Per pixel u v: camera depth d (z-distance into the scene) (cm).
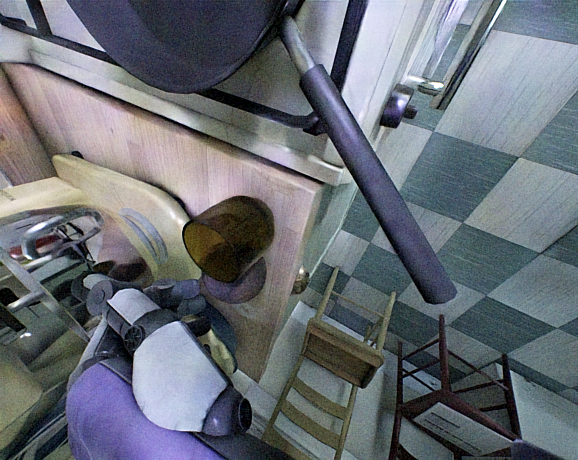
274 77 22.1
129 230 31.4
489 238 97.9
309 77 12.7
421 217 106.7
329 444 107.1
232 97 21.8
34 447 74.1
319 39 18.9
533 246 92.0
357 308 157.7
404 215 12.9
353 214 122.4
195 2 18.1
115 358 16.4
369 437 126.0
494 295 109.2
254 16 16.7
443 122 85.4
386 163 101.9
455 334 130.9
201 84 16.9
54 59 34.8
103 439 12.5
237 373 137.6
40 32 29.3
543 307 101.8
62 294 23.7
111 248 28.3
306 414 128.6
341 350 113.0
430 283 13.1
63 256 24.5
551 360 112.3
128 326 16.9
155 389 13.4
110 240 28.6
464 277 111.6
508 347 119.6
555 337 105.9
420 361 155.2
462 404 94.0
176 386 13.6
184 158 29.6
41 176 49.9
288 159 24.6
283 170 25.6
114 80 31.7
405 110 21.7
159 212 33.0
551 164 77.7
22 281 34.1
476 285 110.8
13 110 42.4
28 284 34.6
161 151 31.0
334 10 17.5
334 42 18.5
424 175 97.3
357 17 14.7
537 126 74.8
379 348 108.8
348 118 12.7
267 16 16.3
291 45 13.2
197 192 31.9
